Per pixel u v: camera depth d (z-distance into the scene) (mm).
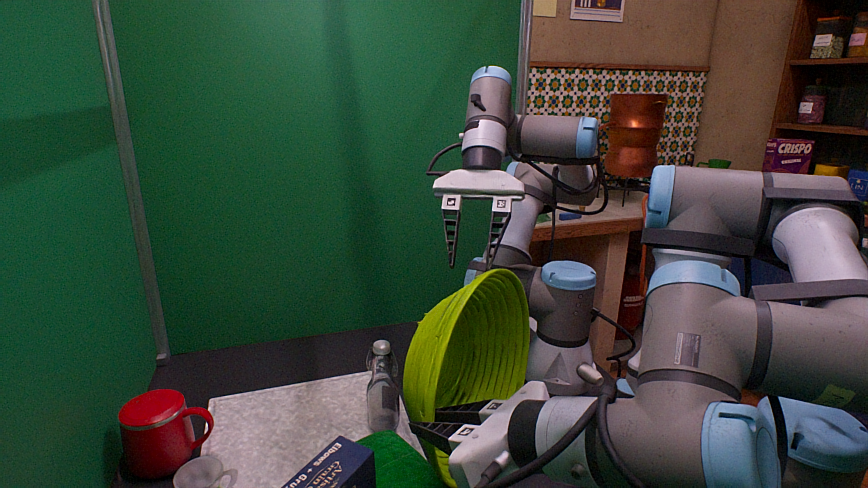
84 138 699
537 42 2245
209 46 861
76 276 631
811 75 2051
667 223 492
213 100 889
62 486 539
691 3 2445
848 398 289
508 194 657
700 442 270
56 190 595
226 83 887
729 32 2447
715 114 2572
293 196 985
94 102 752
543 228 1886
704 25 2509
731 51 2447
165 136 882
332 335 1092
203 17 845
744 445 256
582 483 329
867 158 1915
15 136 510
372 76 963
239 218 966
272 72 905
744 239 463
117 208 817
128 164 863
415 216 1080
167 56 846
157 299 944
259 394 874
